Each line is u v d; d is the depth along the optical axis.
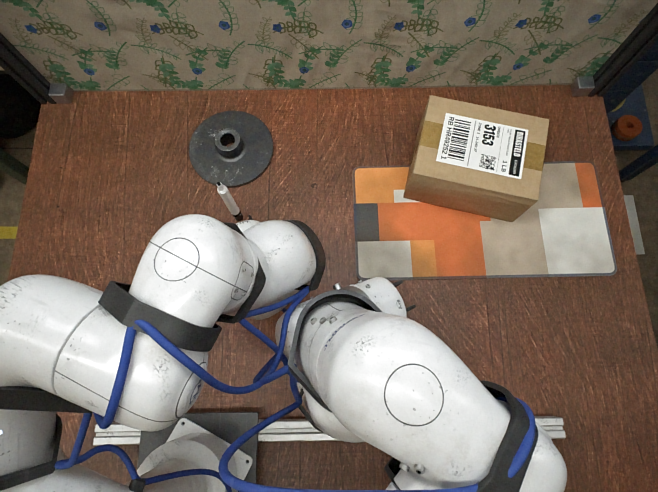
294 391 0.394
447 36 0.725
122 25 0.695
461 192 0.709
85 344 0.291
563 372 0.705
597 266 0.749
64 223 0.778
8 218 1.693
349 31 0.711
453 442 0.226
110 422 0.287
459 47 0.750
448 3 0.661
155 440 0.646
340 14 0.677
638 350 0.714
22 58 0.755
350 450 0.674
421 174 0.686
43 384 0.299
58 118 0.836
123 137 0.825
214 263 0.305
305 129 0.829
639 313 0.731
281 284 0.434
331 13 0.675
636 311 0.732
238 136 0.784
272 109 0.841
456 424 0.227
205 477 0.556
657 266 1.632
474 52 0.762
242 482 0.256
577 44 0.749
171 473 0.453
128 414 0.289
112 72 0.800
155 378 0.287
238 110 0.840
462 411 0.229
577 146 0.816
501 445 0.231
